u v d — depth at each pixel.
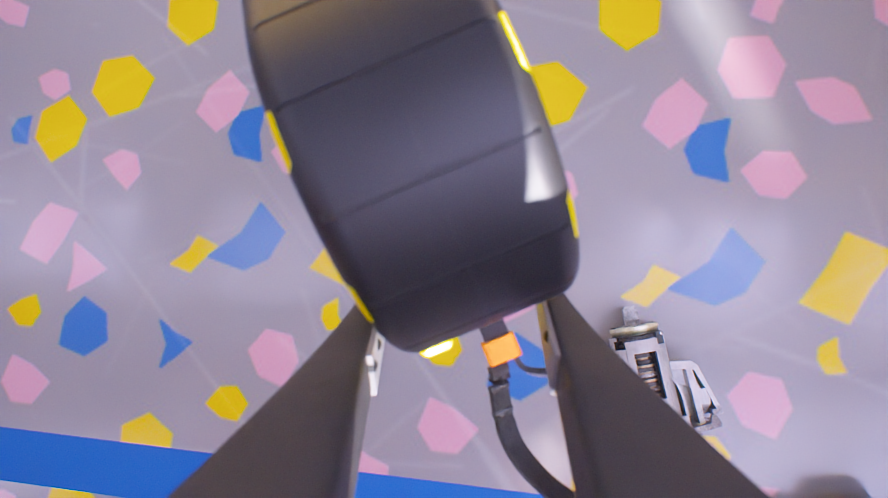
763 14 0.270
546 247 0.082
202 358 0.296
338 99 0.073
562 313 0.120
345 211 0.075
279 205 0.297
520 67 0.073
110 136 0.314
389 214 0.075
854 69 0.262
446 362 0.278
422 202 0.075
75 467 0.301
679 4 0.276
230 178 0.302
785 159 0.263
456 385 0.276
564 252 0.084
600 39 0.280
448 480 0.273
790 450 0.253
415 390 0.279
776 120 0.265
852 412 0.251
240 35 0.308
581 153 0.277
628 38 0.278
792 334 0.257
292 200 0.296
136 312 0.303
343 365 0.105
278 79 0.074
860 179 0.258
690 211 0.268
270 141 0.300
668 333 0.265
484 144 0.073
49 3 0.327
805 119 0.264
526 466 0.134
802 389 0.255
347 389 0.099
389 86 0.073
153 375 0.299
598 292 0.270
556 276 0.089
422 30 0.073
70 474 0.301
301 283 0.292
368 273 0.078
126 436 0.299
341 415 0.094
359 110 0.073
